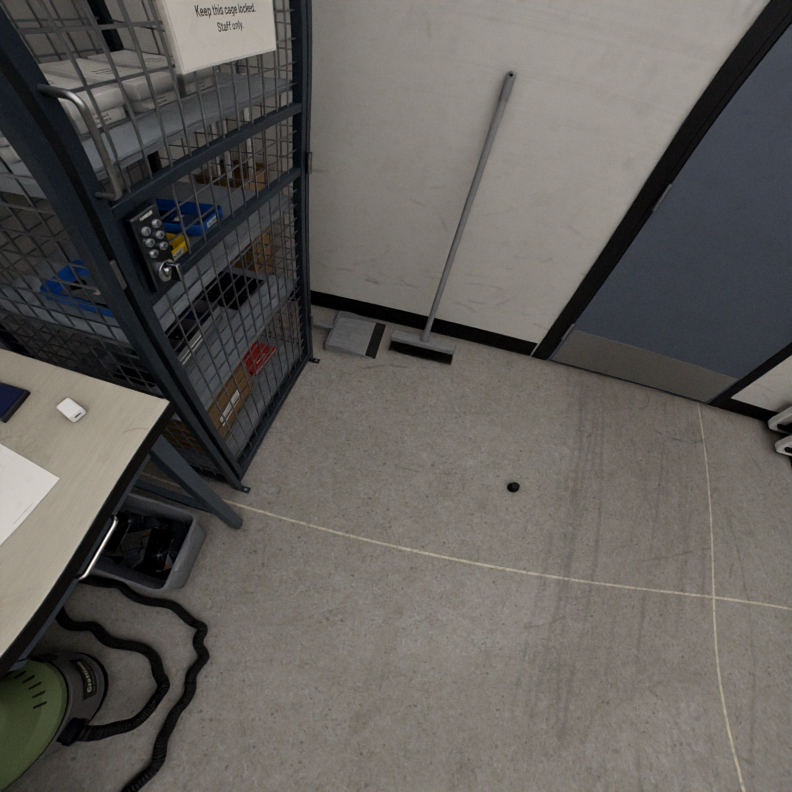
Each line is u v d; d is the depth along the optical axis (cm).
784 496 169.2
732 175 102.1
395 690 107.5
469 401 179.0
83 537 47.4
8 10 60.1
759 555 148.7
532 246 147.2
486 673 113.6
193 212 95.9
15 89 32.1
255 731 95.0
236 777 88.3
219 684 101.2
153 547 114.8
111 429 57.7
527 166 119.9
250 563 126.8
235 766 89.5
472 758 97.2
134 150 48.6
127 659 100.8
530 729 103.4
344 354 185.5
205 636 108.4
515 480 159.1
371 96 108.8
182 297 78.8
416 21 88.1
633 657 119.9
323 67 102.5
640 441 178.2
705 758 103.1
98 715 91.7
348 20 90.4
